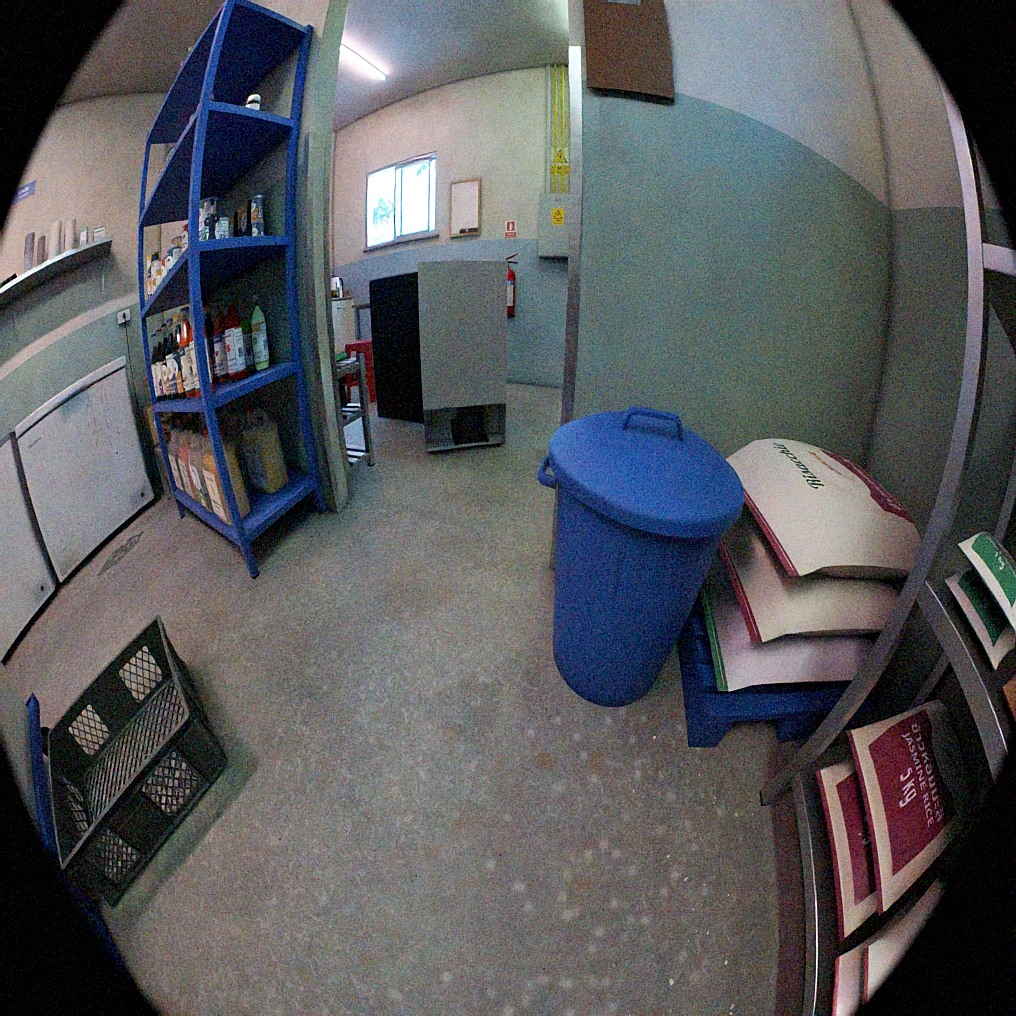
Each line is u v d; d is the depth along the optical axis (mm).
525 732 613
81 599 468
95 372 624
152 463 1402
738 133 421
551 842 425
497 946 273
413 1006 166
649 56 403
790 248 485
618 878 354
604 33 405
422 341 1512
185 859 188
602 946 258
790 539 410
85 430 604
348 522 1219
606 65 450
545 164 2299
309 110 645
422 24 1242
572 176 612
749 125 397
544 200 2360
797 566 373
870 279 381
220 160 581
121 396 858
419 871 370
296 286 924
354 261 3137
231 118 421
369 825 422
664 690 667
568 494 545
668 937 240
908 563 267
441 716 635
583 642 605
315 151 741
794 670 439
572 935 282
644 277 660
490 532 1201
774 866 259
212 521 905
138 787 170
